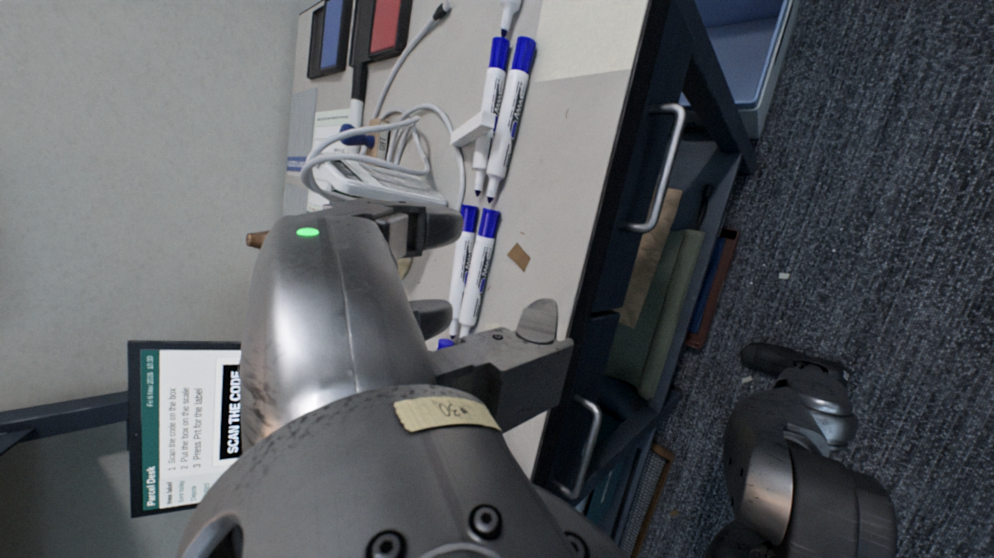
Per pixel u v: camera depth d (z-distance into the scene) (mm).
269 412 61
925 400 708
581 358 366
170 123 591
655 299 849
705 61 442
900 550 732
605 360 420
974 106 661
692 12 376
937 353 697
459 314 352
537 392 116
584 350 366
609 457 638
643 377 858
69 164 524
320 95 599
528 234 307
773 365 841
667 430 1044
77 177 533
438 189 389
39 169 505
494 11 330
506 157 310
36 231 518
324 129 572
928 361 705
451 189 375
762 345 874
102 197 558
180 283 659
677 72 347
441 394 62
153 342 537
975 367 665
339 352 69
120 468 667
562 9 281
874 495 294
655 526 1070
